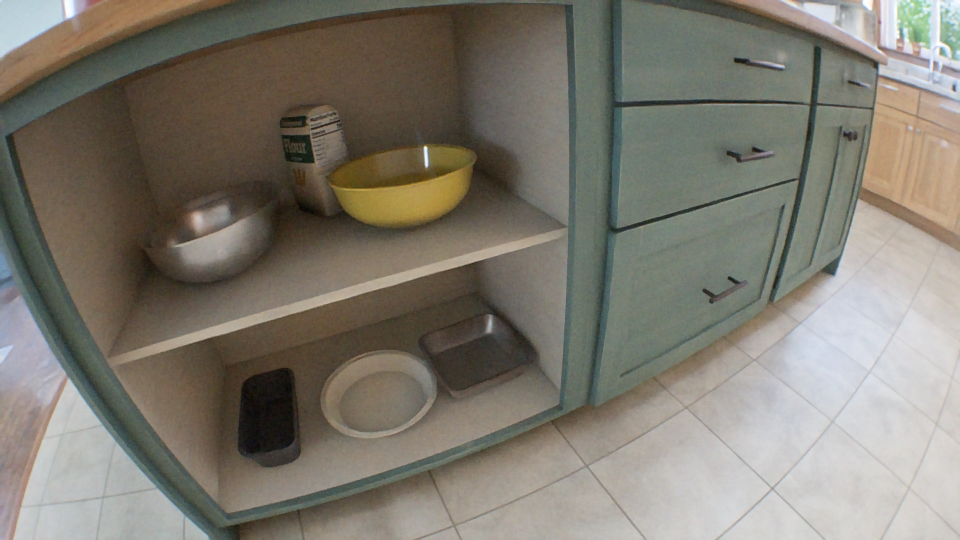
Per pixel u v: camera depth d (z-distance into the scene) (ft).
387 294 3.573
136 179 2.097
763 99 2.098
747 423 2.712
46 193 1.076
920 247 4.638
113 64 0.875
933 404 2.191
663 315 2.583
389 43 2.653
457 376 2.999
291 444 2.215
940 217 4.546
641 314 2.463
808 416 2.608
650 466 2.566
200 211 2.163
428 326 3.550
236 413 2.704
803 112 2.369
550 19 1.734
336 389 2.828
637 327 2.506
